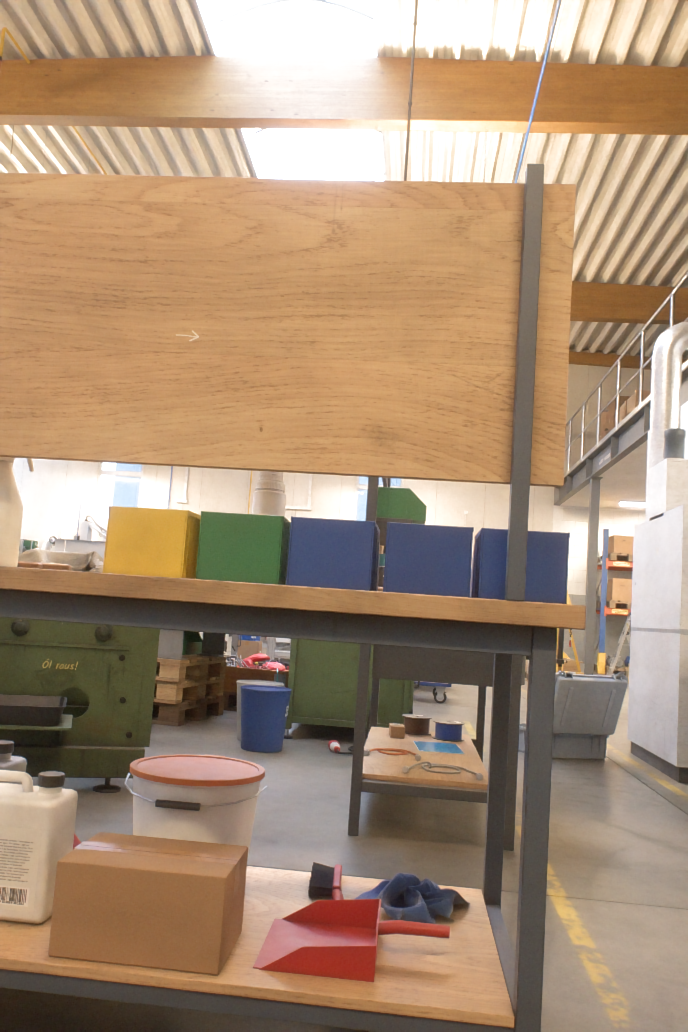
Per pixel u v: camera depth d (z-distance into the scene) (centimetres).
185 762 192.1
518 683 315.8
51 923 146.3
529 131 885.0
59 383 154.3
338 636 145.1
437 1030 136.6
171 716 559.5
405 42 864.7
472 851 305.1
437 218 151.3
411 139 1057.2
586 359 1756.9
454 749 394.1
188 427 151.2
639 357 1747.5
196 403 151.5
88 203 157.7
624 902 259.6
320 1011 138.6
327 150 1212.7
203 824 173.4
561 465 144.5
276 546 151.5
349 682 540.7
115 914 145.3
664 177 1072.4
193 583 144.9
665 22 800.4
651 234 1226.8
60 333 155.3
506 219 150.2
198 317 153.3
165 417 151.7
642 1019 181.8
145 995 141.3
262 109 895.7
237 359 151.7
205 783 172.8
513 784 312.0
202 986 140.3
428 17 831.9
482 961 156.5
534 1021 135.1
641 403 1107.9
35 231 158.0
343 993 139.4
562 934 228.9
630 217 1197.1
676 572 497.9
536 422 145.7
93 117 915.6
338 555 150.2
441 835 324.6
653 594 542.6
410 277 150.6
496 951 161.8
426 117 878.3
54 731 356.1
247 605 143.7
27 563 172.2
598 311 1400.2
